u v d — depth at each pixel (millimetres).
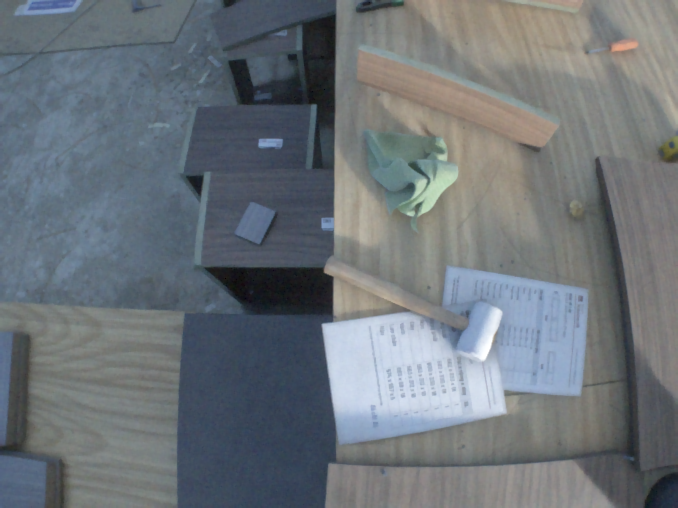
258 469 1118
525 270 784
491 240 801
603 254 794
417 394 718
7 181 1646
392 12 976
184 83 1774
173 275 1519
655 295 695
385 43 942
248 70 1633
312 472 1118
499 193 830
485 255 793
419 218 813
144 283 1508
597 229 810
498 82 913
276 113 1277
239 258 1018
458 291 772
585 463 642
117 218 1585
